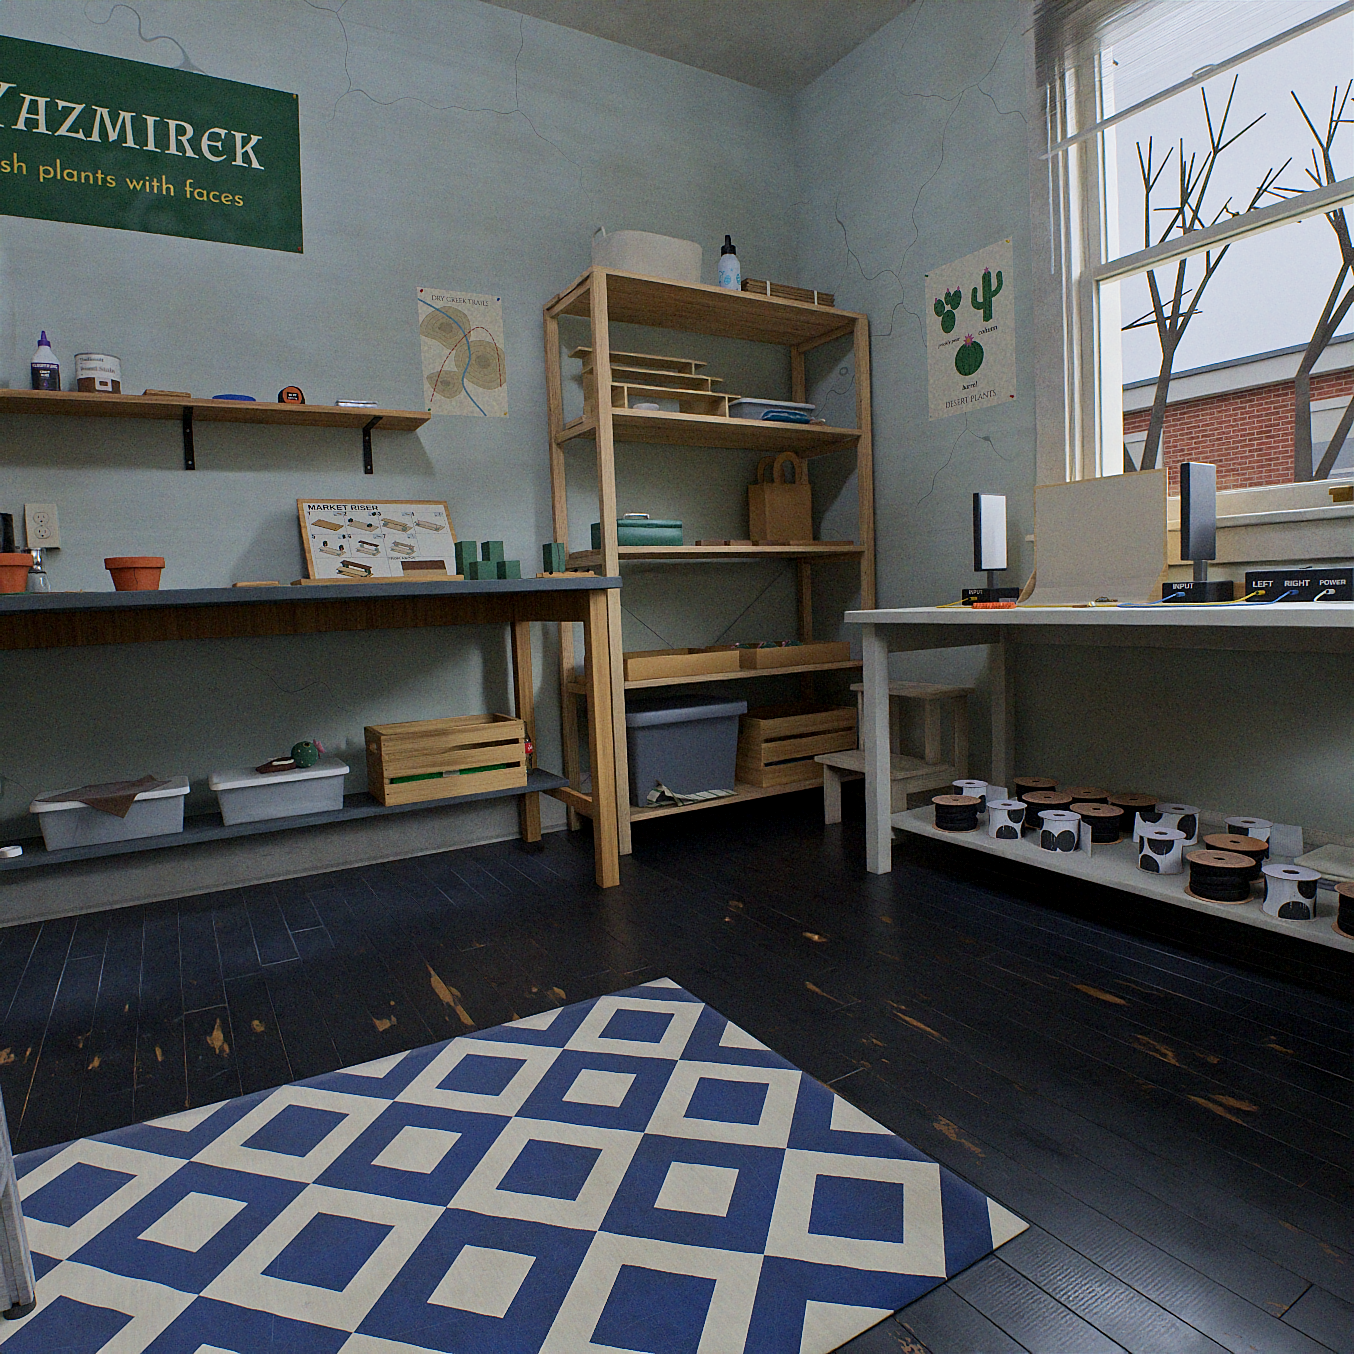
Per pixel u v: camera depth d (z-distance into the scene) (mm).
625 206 3060
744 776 3130
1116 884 1851
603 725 2374
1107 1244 1002
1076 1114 1268
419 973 1879
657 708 2962
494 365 2851
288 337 2523
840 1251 1015
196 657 2451
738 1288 964
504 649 2929
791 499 3252
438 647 2813
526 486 2935
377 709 2724
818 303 3063
